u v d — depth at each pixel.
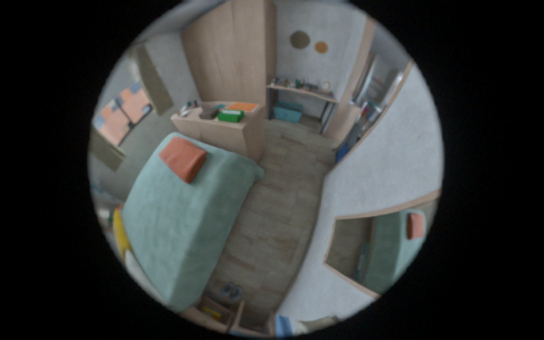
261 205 1.021
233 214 0.667
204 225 0.432
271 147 1.487
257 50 0.812
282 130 1.712
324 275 0.277
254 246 0.757
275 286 0.459
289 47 0.925
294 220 0.910
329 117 1.392
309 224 0.868
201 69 1.186
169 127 1.426
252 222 0.912
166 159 0.644
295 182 1.166
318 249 0.532
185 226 0.402
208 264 0.388
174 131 1.588
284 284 0.469
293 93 1.694
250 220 0.924
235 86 1.441
